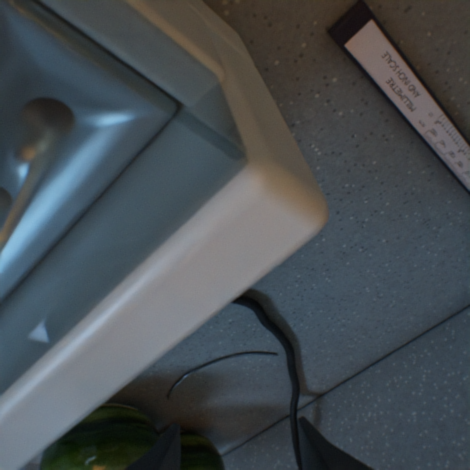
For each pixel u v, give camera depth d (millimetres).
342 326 325
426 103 201
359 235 260
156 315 104
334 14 169
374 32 173
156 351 114
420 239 274
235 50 132
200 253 93
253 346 318
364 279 291
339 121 203
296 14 166
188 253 93
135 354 113
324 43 176
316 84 188
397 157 225
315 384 380
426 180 240
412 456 326
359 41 174
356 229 256
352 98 196
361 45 175
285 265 264
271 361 338
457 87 203
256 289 274
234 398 367
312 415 394
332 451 153
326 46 177
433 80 198
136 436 302
